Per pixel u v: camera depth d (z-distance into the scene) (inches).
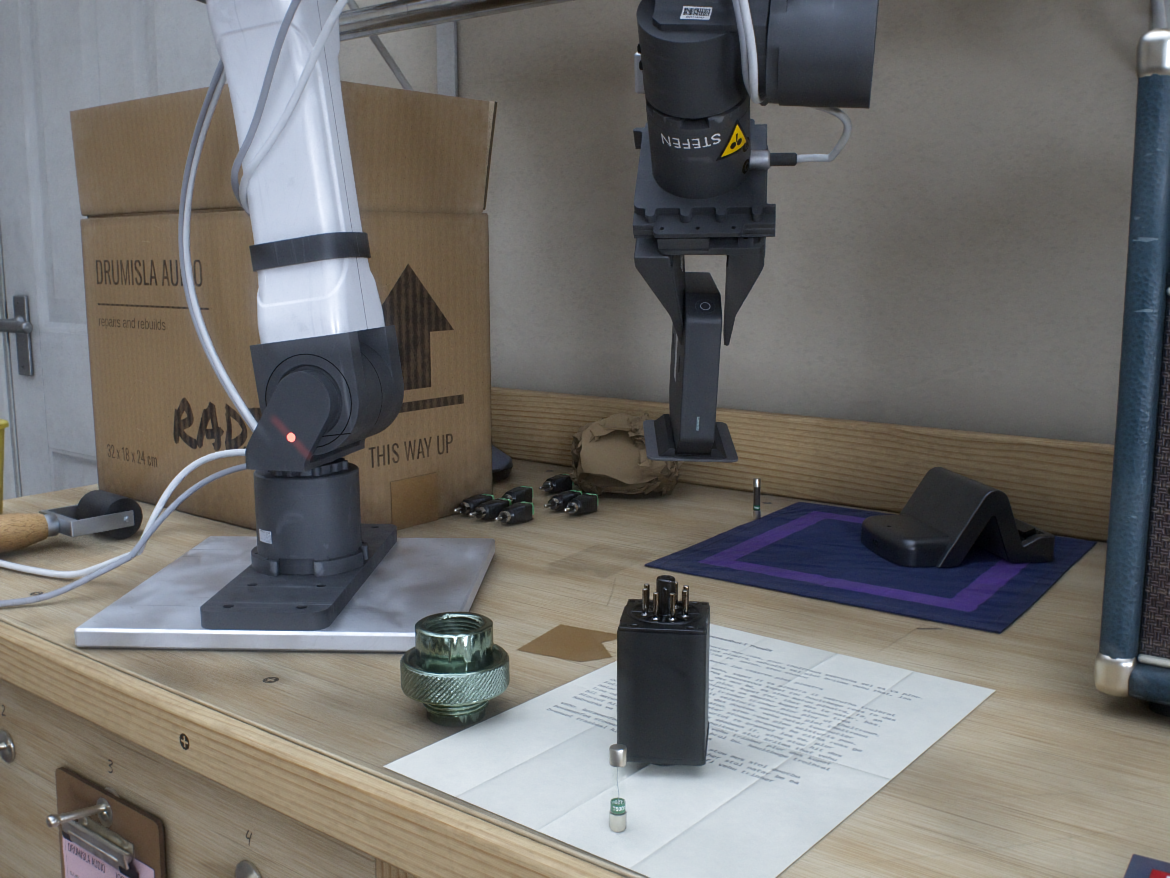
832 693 21.32
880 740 19.24
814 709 20.57
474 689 19.42
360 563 27.01
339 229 25.41
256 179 25.25
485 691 19.56
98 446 39.27
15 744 28.39
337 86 25.81
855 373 37.90
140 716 21.55
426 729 19.83
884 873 15.12
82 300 67.72
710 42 22.16
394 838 17.33
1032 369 34.34
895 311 36.76
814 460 37.58
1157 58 18.20
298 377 25.01
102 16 62.43
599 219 43.48
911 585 28.08
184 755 20.76
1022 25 33.20
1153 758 18.46
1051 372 34.01
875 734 19.48
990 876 15.01
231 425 34.07
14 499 38.45
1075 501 32.62
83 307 67.93
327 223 25.10
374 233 32.32
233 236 32.82
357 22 38.85
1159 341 18.99
